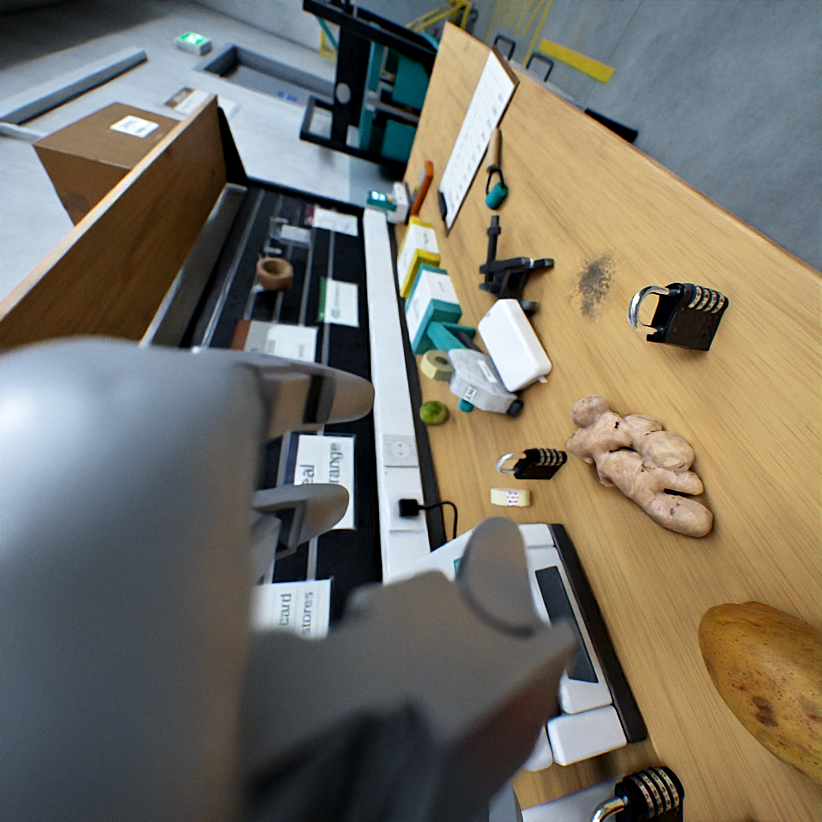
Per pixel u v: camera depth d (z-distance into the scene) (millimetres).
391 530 622
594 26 1568
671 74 1184
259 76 2644
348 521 642
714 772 239
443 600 55
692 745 253
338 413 129
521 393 496
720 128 1018
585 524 365
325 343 928
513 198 566
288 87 2705
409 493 678
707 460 260
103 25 1988
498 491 444
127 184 663
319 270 1101
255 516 111
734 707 184
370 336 995
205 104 1019
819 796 192
